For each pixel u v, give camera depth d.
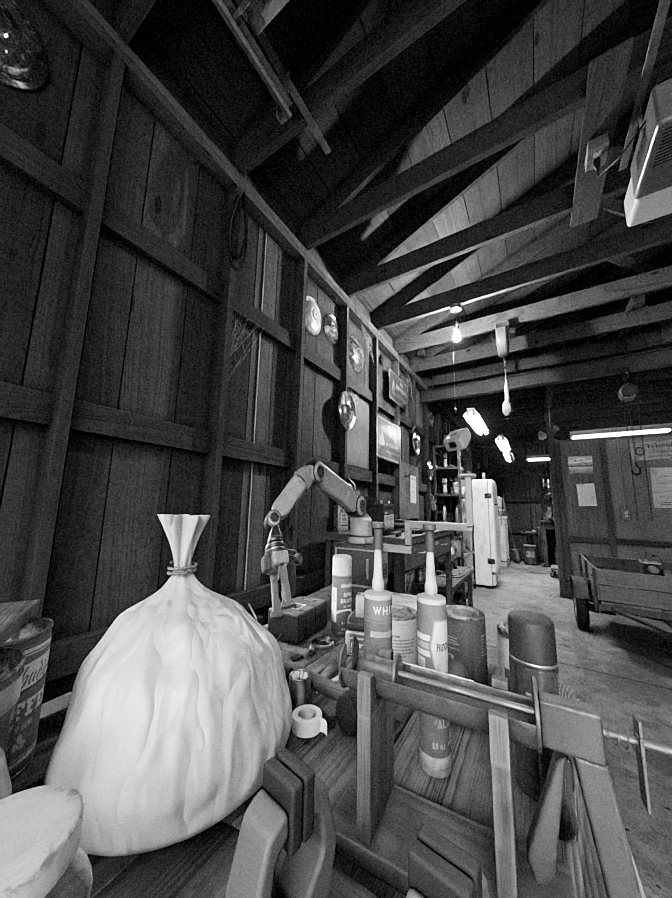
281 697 0.495
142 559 1.290
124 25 1.231
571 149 2.454
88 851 0.340
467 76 1.749
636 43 1.331
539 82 2.005
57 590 1.058
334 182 2.144
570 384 4.833
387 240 2.624
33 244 1.061
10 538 0.971
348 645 0.855
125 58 1.271
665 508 4.218
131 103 1.369
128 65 1.279
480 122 2.099
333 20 1.490
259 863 0.208
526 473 8.305
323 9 1.487
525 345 3.598
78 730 0.370
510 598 4.560
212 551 1.466
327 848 0.246
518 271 2.604
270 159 1.925
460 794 0.448
